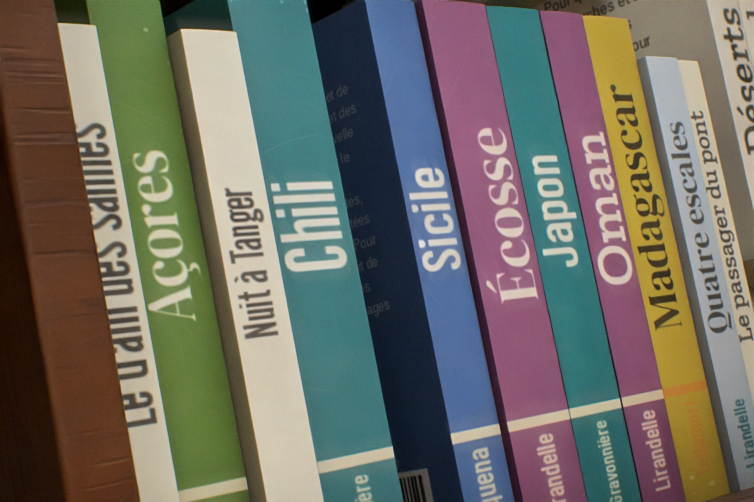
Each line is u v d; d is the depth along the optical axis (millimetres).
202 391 427
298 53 477
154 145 434
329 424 453
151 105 436
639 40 707
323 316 460
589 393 540
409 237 499
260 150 458
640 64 611
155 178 431
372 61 507
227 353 437
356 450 458
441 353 496
